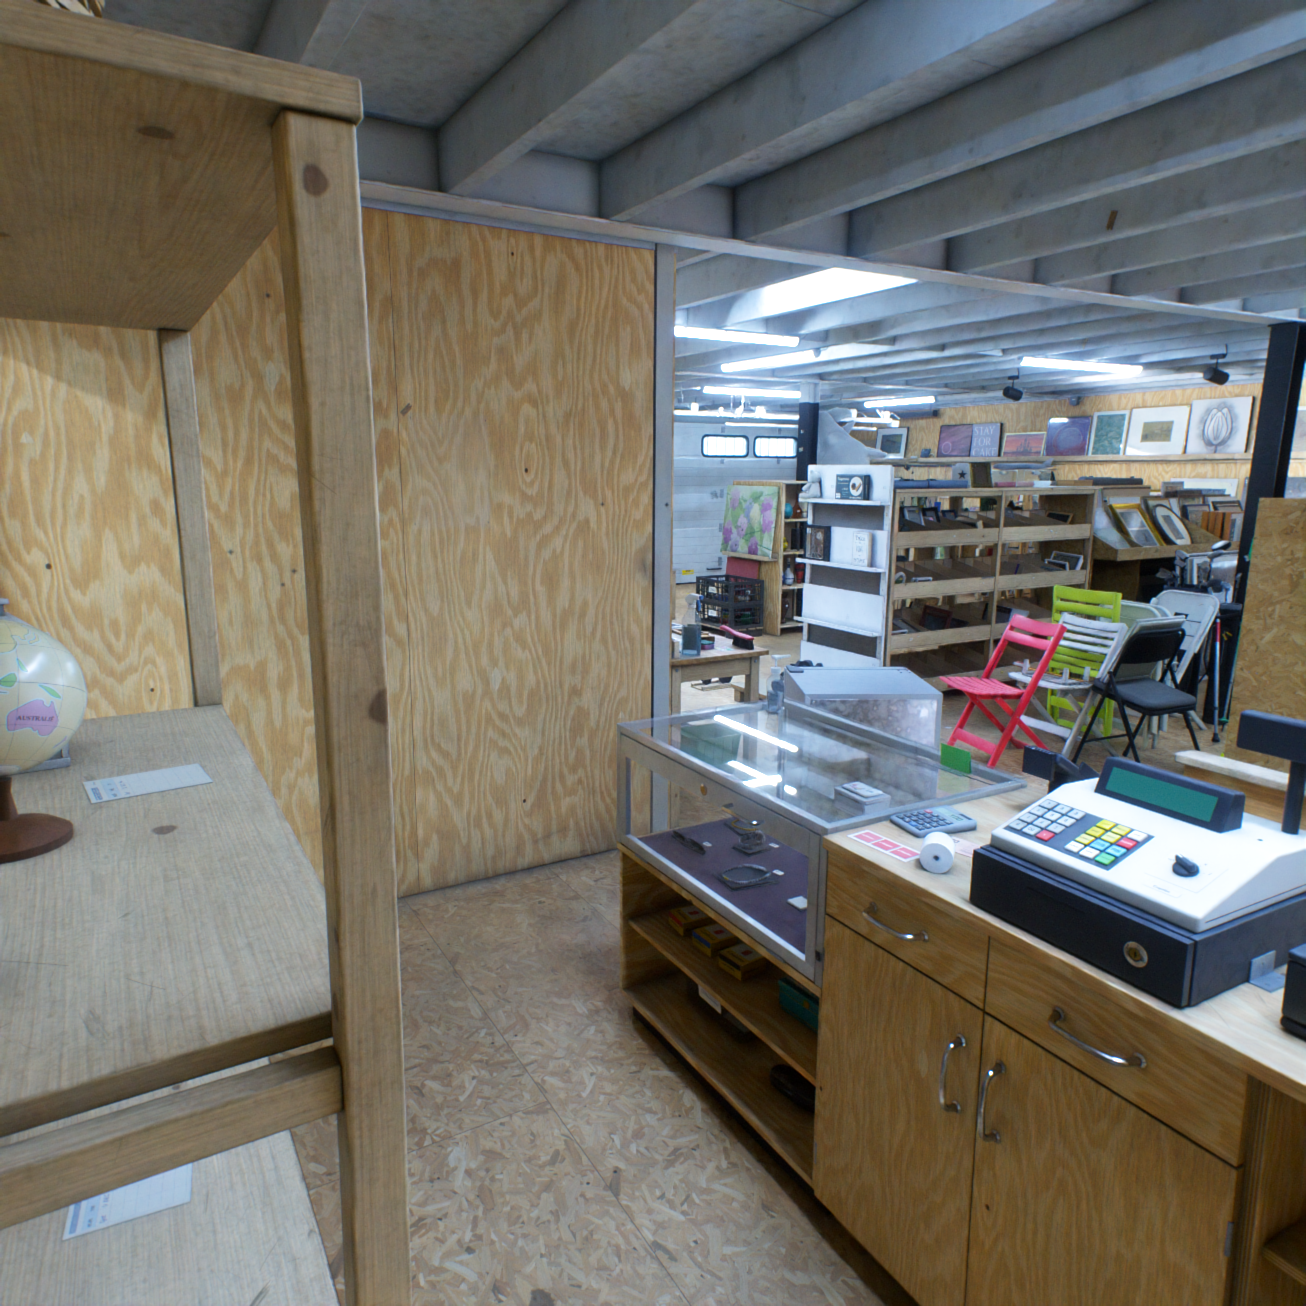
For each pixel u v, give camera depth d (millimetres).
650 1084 2522
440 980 3019
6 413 2725
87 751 1070
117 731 1149
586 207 3386
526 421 3507
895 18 2156
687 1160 2253
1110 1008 1377
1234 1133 1243
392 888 534
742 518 9429
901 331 6112
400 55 2537
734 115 2685
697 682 7073
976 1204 1642
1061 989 1446
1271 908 1376
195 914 686
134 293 939
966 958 1603
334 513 483
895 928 1745
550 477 3594
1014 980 1520
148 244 727
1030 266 4564
